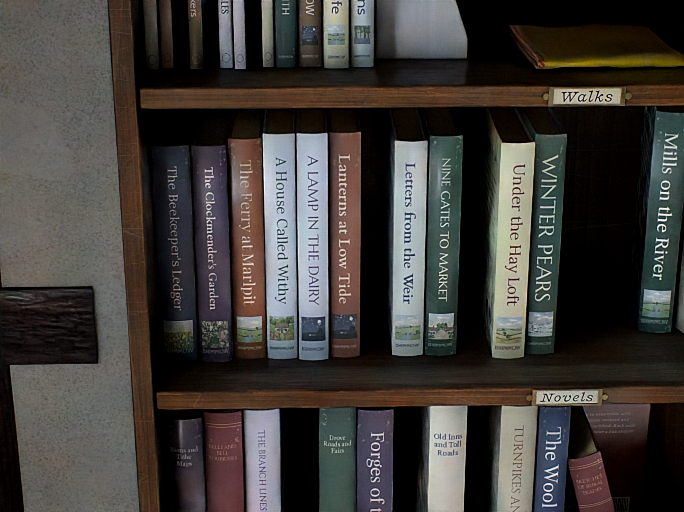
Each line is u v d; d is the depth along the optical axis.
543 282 1.376
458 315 1.493
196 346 1.388
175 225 1.336
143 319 1.297
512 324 1.382
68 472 1.713
